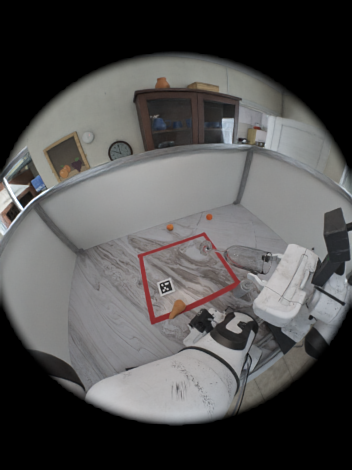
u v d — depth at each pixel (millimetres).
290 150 1109
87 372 343
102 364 397
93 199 724
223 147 730
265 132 2715
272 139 1300
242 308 566
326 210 422
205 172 884
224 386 62
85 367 363
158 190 867
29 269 404
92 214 796
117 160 590
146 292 691
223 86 673
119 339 506
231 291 642
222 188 1058
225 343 125
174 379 58
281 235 848
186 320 565
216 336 140
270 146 1401
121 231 1010
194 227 1043
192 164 803
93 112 608
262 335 444
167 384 51
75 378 51
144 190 828
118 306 637
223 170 918
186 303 628
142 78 509
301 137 833
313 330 121
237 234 939
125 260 869
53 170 772
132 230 1047
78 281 763
